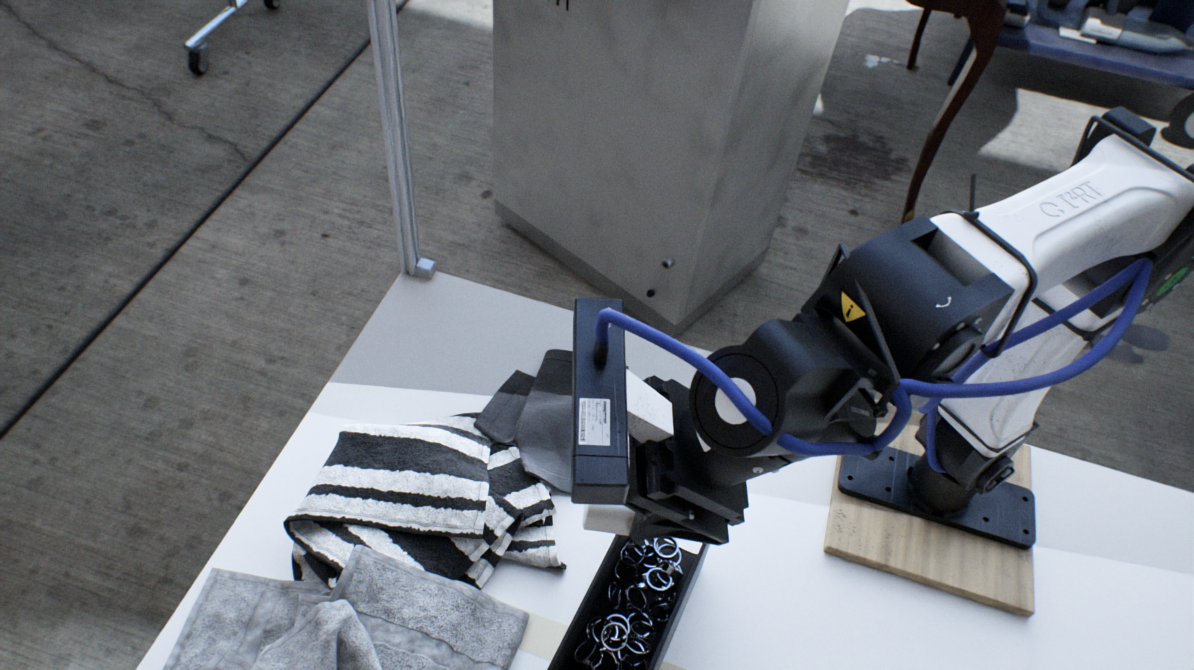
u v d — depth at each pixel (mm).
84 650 1468
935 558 874
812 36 1608
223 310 1959
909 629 838
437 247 2145
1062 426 1955
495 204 2173
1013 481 942
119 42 2568
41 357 1836
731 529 890
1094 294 539
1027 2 2726
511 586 830
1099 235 509
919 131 2635
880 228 2334
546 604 822
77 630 1488
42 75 2438
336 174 2284
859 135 2596
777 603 843
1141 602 878
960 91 2036
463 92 2563
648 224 1815
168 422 1762
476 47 2719
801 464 948
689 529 572
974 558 878
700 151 1601
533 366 1002
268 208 2180
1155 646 850
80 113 2349
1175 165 532
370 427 873
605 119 1728
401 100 894
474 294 1065
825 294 491
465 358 1001
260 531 844
